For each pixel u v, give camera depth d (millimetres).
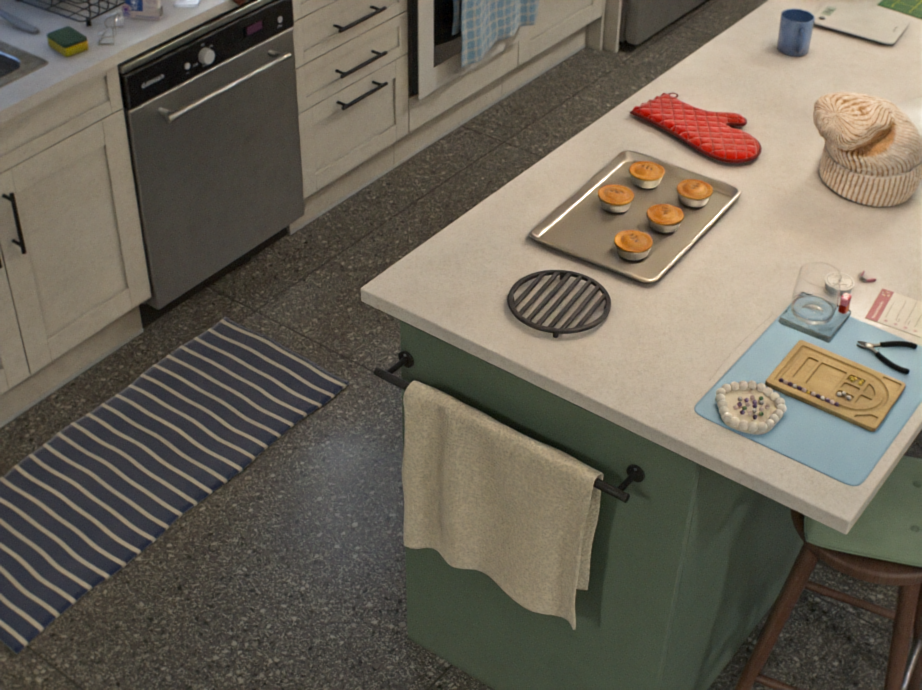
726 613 2714
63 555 3113
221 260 3823
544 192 2688
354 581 3087
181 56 3361
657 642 2431
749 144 2801
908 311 2407
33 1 3380
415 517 2540
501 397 2346
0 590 3019
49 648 2905
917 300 2433
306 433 3471
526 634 2673
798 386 2217
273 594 3050
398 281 2448
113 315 3562
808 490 2050
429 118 4415
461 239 2555
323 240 4144
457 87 4476
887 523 2305
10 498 3249
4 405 3444
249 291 3937
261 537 3186
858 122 2575
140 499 3264
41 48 3167
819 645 2956
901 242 2581
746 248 2552
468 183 4411
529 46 4742
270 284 3965
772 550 2823
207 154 3597
